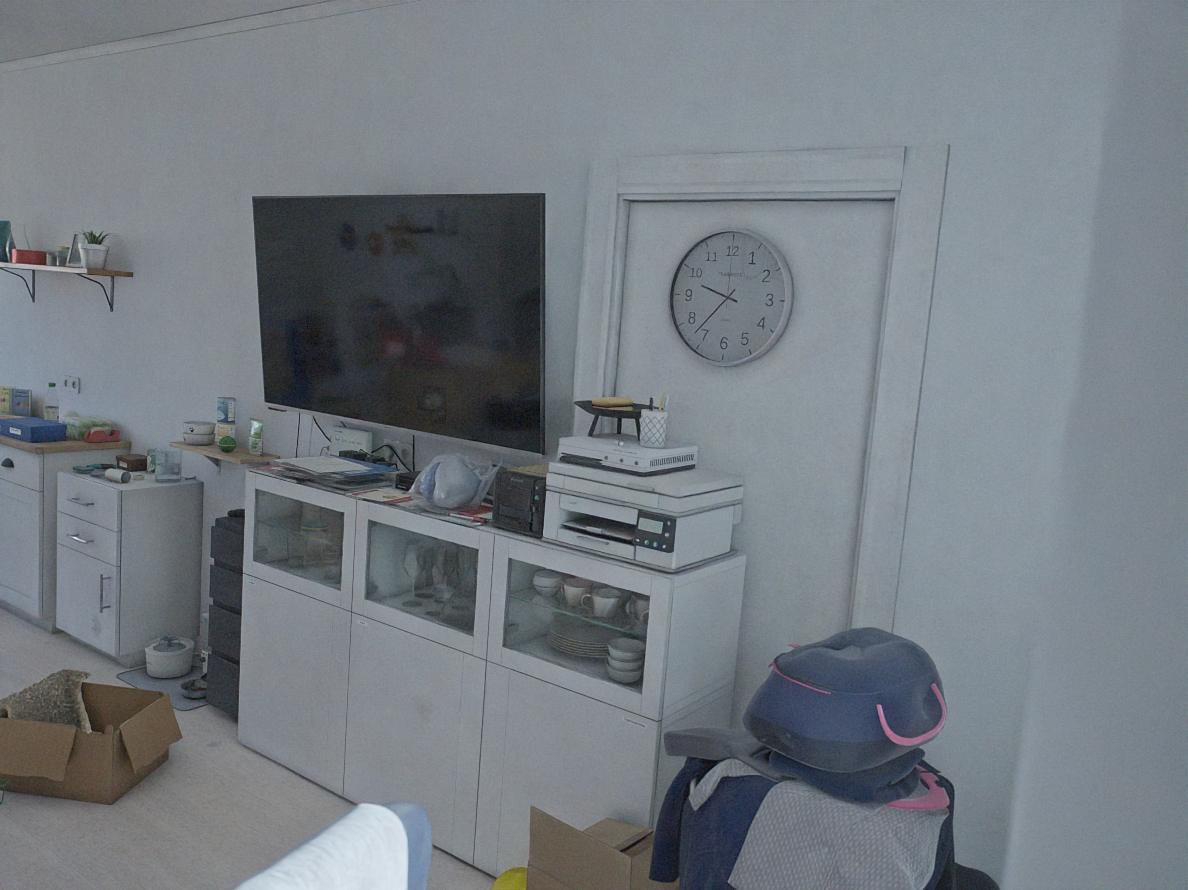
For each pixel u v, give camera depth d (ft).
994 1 7.789
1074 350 7.592
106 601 13.925
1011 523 7.936
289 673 11.302
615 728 8.597
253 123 13.448
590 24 10.077
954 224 8.066
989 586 8.065
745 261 9.257
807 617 9.157
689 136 9.473
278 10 12.782
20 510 15.193
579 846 7.414
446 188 11.394
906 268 8.279
